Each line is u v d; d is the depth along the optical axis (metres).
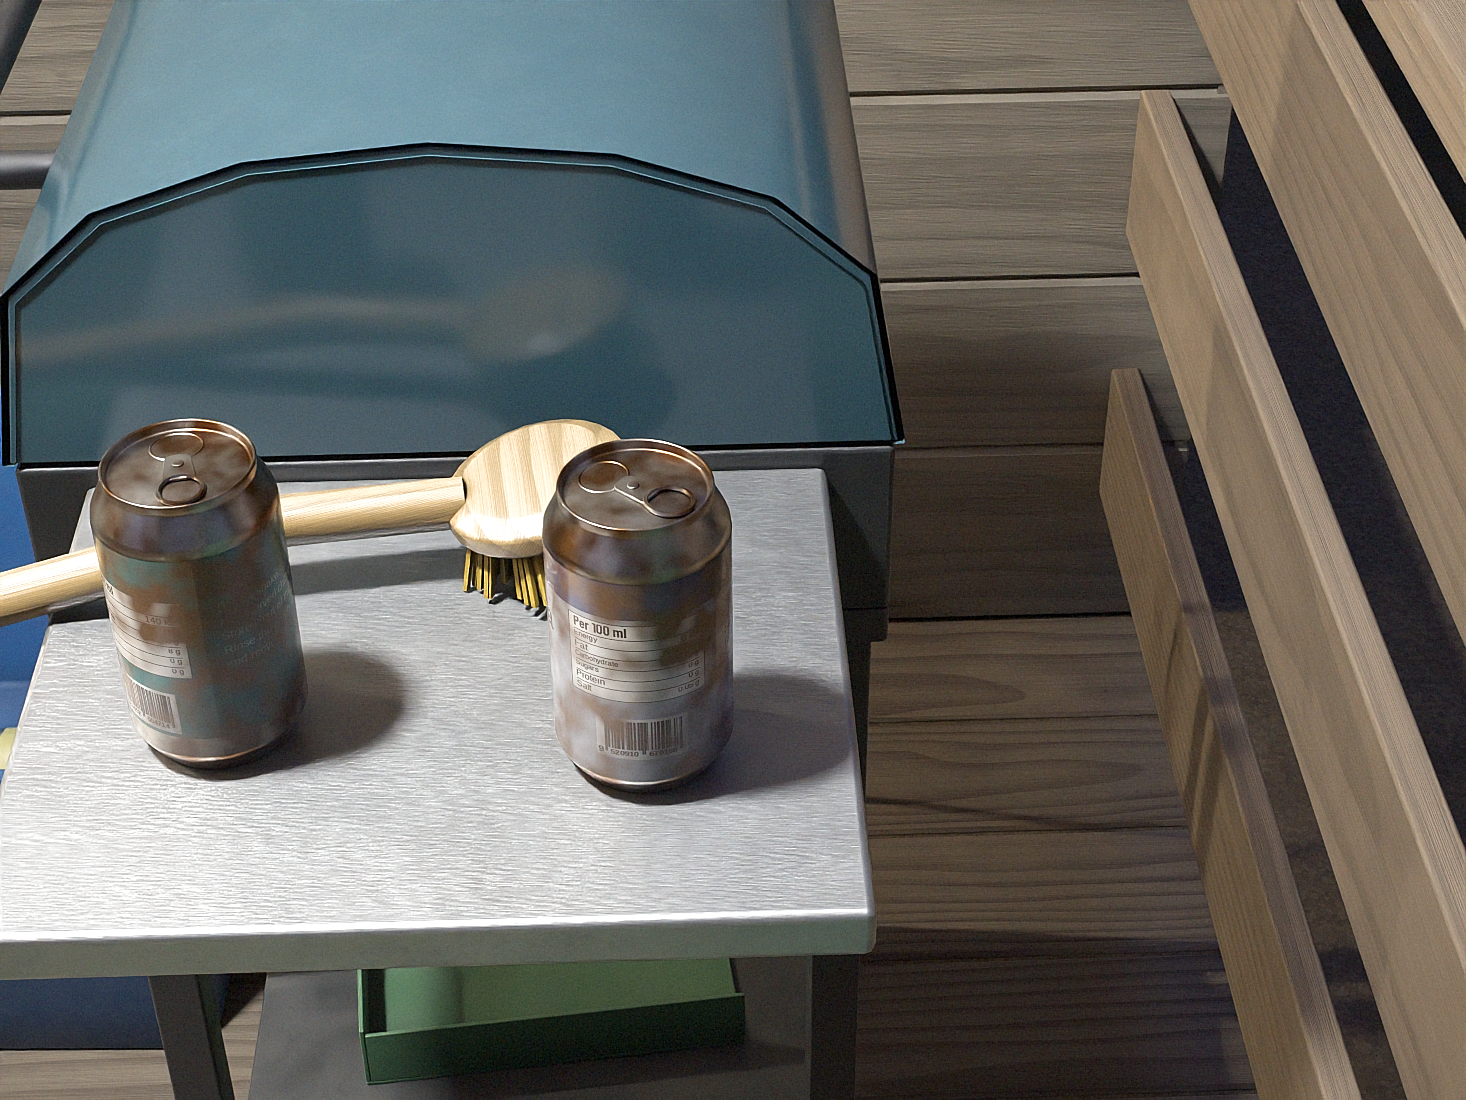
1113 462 2.076
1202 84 1.919
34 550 1.075
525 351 1.022
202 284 0.996
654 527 0.822
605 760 0.879
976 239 1.996
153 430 0.873
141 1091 1.802
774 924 0.848
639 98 1.010
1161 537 1.886
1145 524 1.943
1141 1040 1.835
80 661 0.958
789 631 0.970
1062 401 2.096
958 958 1.908
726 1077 1.536
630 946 0.852
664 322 1.015
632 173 0.973
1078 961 1.899
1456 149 1.008
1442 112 1.024
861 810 0.890
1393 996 1.296
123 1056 1.829
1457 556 1.171
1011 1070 1.813
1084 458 2.134
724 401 1.040
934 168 1.955
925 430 2.110
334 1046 1.559
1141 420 2.011
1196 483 2.409
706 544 0.834
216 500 0.838
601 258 0.996
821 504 1.038
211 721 0.884
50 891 0.858
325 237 0.985
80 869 0.867
